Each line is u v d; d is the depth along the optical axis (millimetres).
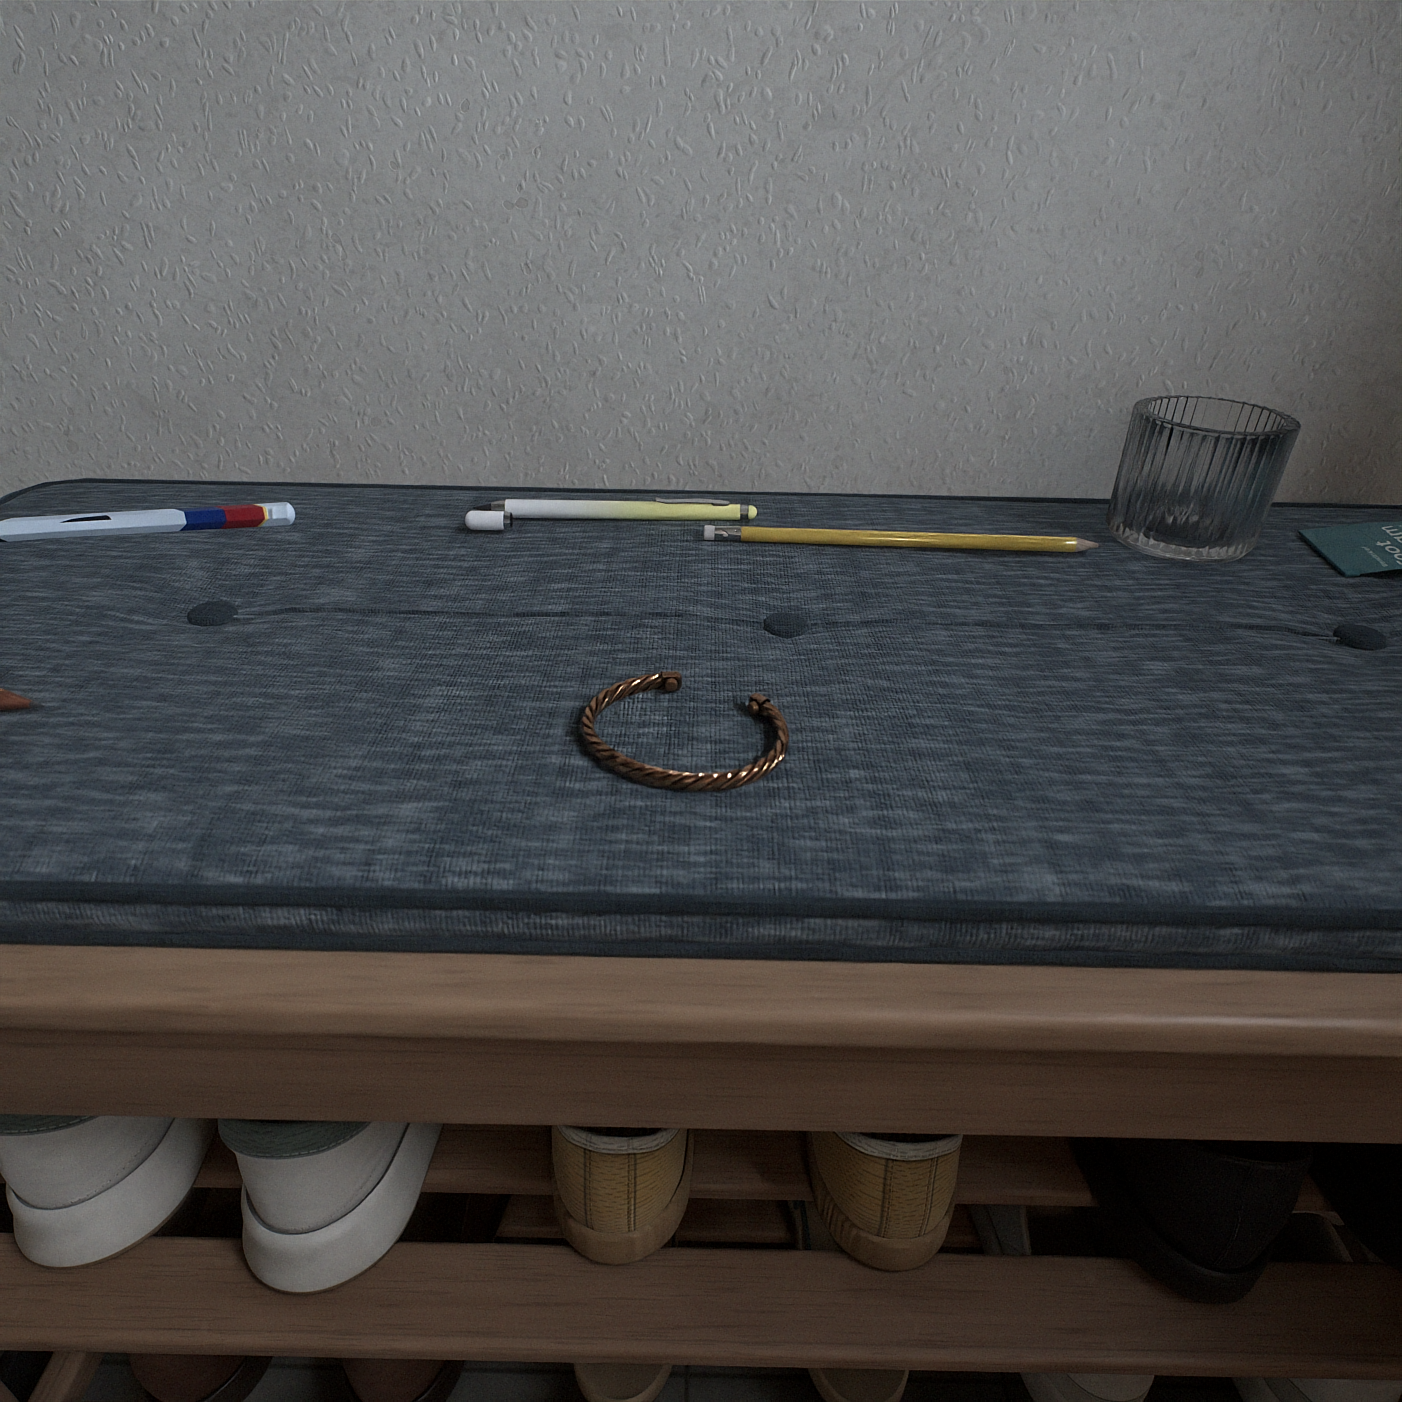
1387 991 251
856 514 473
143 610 376
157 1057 278
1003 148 476
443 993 245
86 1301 393
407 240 502
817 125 471
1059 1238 575
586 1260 410
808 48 454
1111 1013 243
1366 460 562
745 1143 459
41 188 490
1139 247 500
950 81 461
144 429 559
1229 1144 430
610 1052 274
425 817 266
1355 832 268
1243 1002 247
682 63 458
